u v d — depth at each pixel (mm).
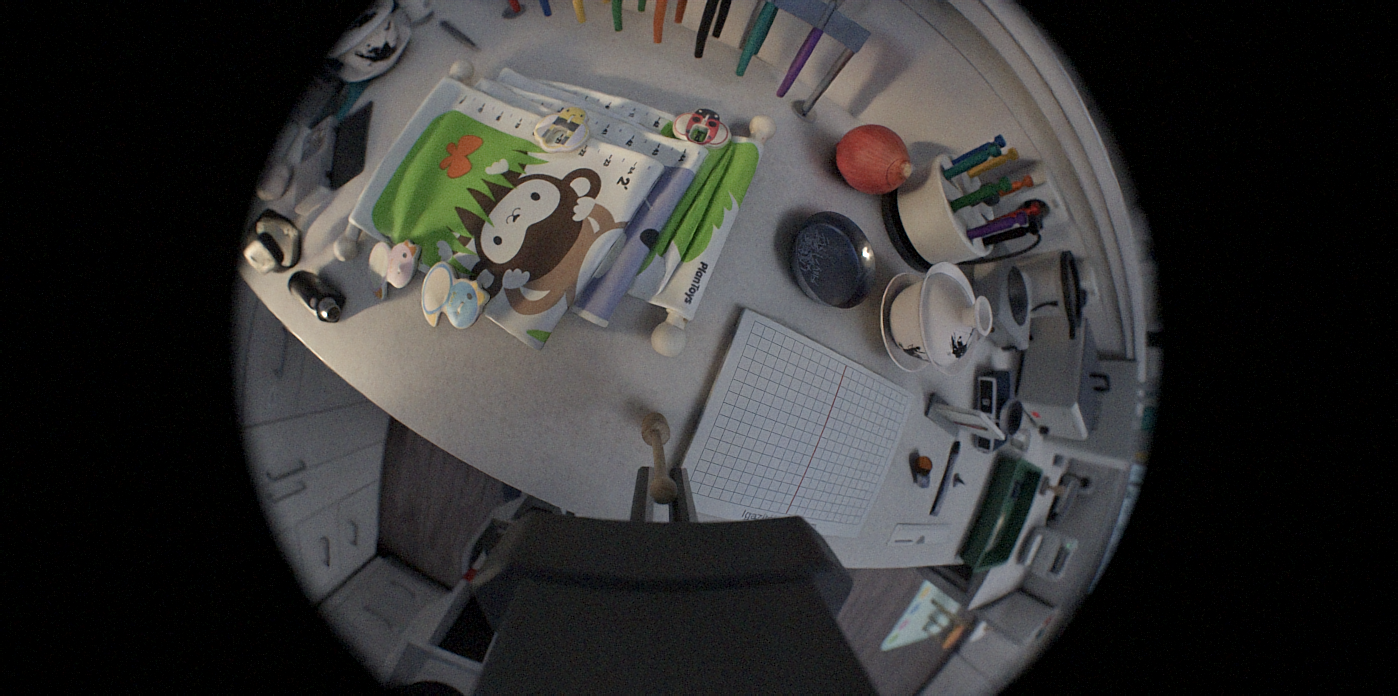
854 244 248
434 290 173
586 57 207
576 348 206
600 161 197
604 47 210
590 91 199
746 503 217
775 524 80
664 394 218
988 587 347
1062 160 139
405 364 176
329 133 130
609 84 212
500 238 187
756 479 219
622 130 203
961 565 478
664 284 201
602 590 53
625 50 215
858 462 239
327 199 148
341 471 551
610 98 202
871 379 243
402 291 175
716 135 207
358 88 144
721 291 228
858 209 259
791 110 248
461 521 920
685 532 75
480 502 946
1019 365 334
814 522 230
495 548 64
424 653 168
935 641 1585
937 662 1656
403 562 822
